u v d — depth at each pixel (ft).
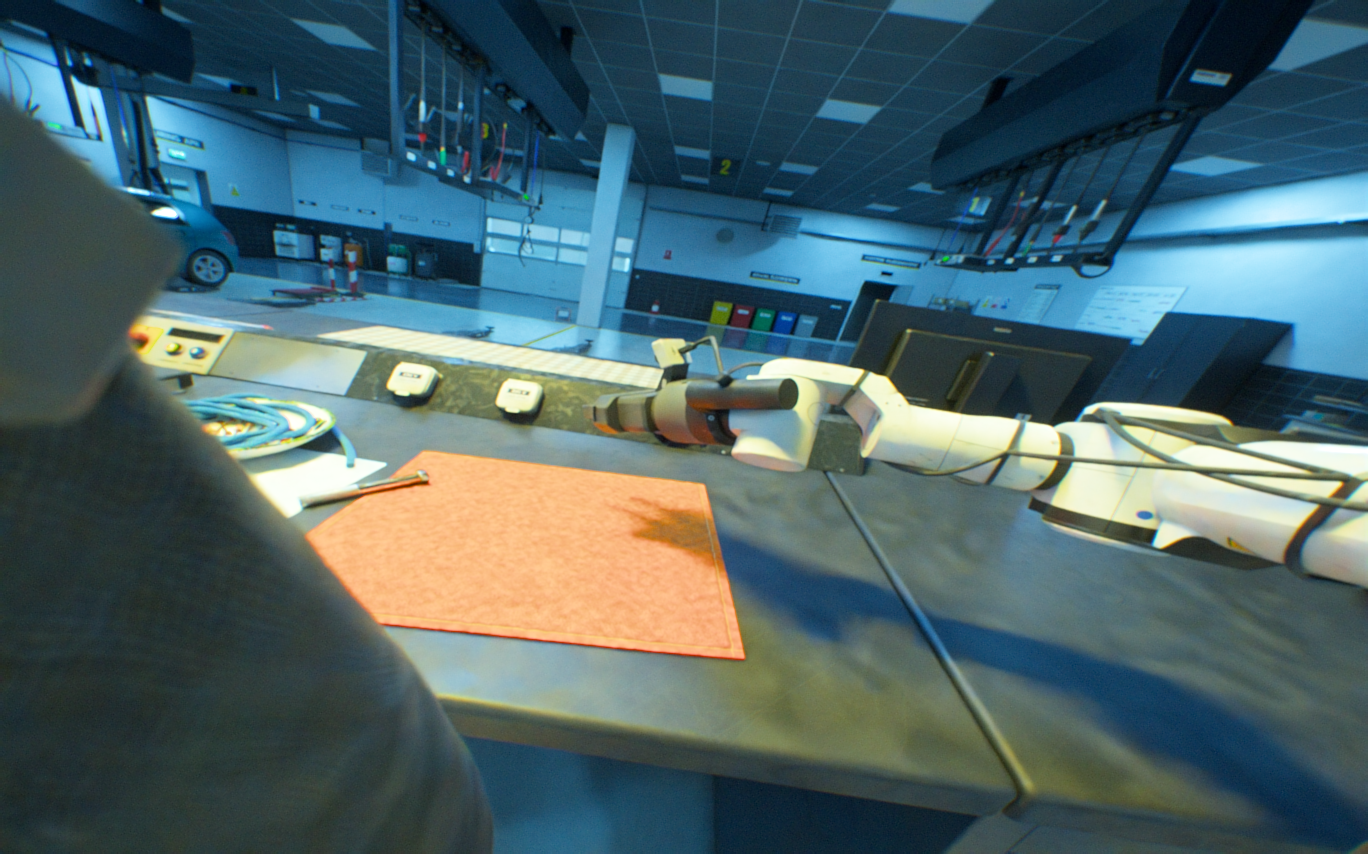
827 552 2.102
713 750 1.161
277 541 0.170
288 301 20.099
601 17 13.642
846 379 1.368
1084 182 21.798
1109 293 24.691
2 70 23.667
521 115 14.043
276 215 40.286
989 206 29.096
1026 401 3.442
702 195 38.963
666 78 17.193
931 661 1.541
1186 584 2.306
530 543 1.823
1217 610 2.113
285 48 20.143
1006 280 33.445
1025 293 31.137
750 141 23.280
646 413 1.673
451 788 0.291
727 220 39.650
